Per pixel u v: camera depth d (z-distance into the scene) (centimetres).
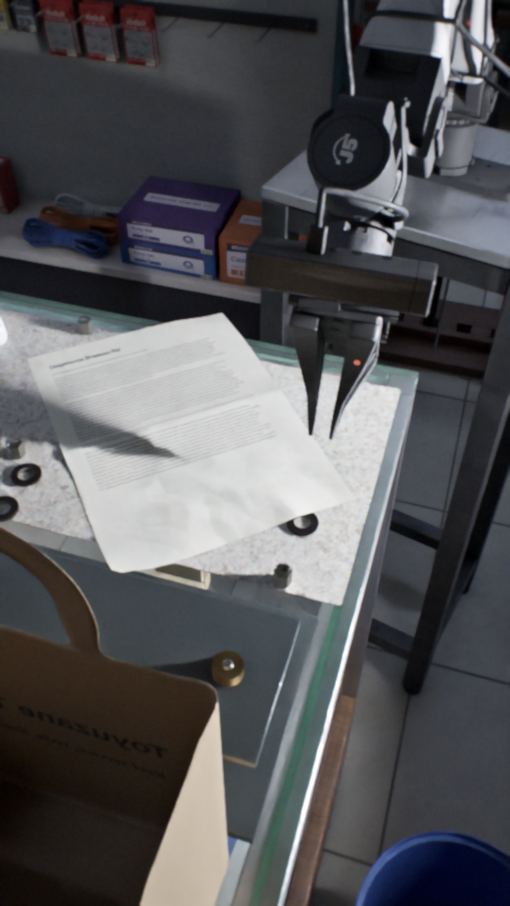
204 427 73.4
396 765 144.9
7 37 206.4
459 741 147.9
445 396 214.7
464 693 154.6
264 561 63.0
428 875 117.2
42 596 48.4
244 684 44.4
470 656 160.1
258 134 204.1
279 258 52.5
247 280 54.0
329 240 60.5
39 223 216.3
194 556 63.3
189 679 34.1
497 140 107.0
